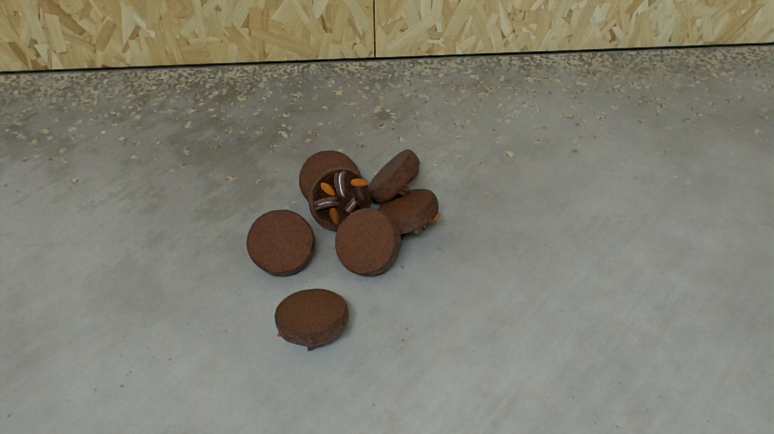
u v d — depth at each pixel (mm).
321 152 893
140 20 1038
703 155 980
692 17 1104
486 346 763
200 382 732
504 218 896
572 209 907
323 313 738
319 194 855
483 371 742
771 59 1143
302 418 704
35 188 933
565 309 797
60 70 1120
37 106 1055
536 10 1072
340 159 896
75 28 1042
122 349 760
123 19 1035
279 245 813
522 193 927
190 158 975
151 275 831
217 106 1056
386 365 746
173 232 878
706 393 724
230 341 767
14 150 986
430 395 722
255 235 814
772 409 711
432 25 1082
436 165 965
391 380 734
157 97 1071
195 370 742
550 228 884
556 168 961
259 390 726
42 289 816
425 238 872
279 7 1036
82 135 1009
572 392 725
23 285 820
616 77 1108
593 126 1024
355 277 829
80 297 808
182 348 761
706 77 1105
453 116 1040
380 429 696
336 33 1083
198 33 1065
